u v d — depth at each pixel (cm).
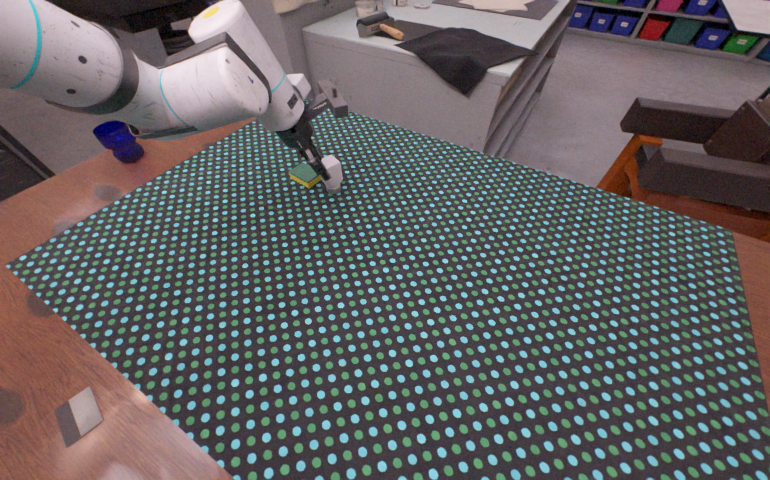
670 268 66.4
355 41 115.8
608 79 306.7
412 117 125.8
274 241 70.6
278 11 112.4
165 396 49.3
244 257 67.5
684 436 46.2
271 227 73.4
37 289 61.9
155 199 79.5
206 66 41.1
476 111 109.9
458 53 106.6
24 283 62.9
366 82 125.6
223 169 88.0
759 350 54.9
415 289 62.5
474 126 114.3
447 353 54.1
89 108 36.8
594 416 47.9
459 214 76.7
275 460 44.0
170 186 82.9
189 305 59.8
